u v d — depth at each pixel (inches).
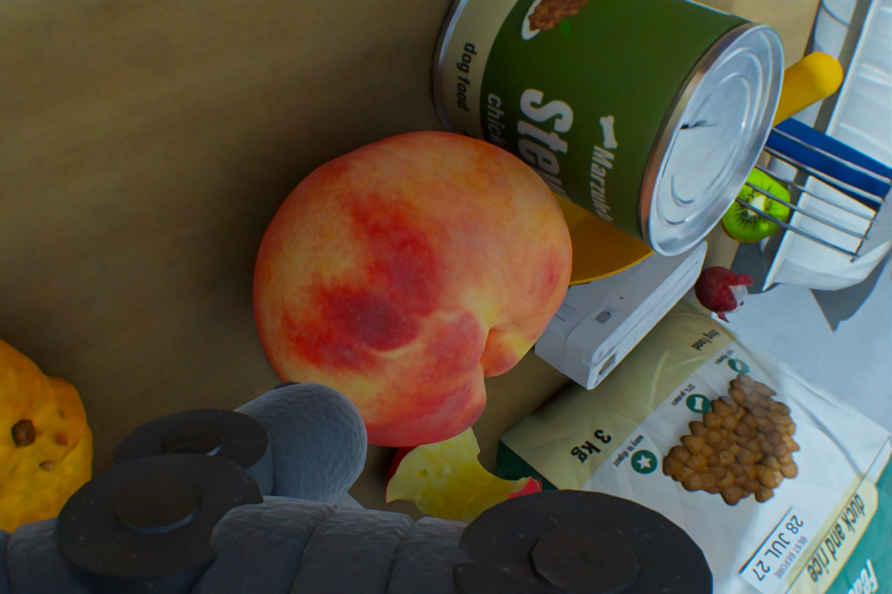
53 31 5.36
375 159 7.16
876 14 20.45
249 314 8.85
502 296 6.92
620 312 14.09
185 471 2.83
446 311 6.46
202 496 2.67
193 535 2.43
